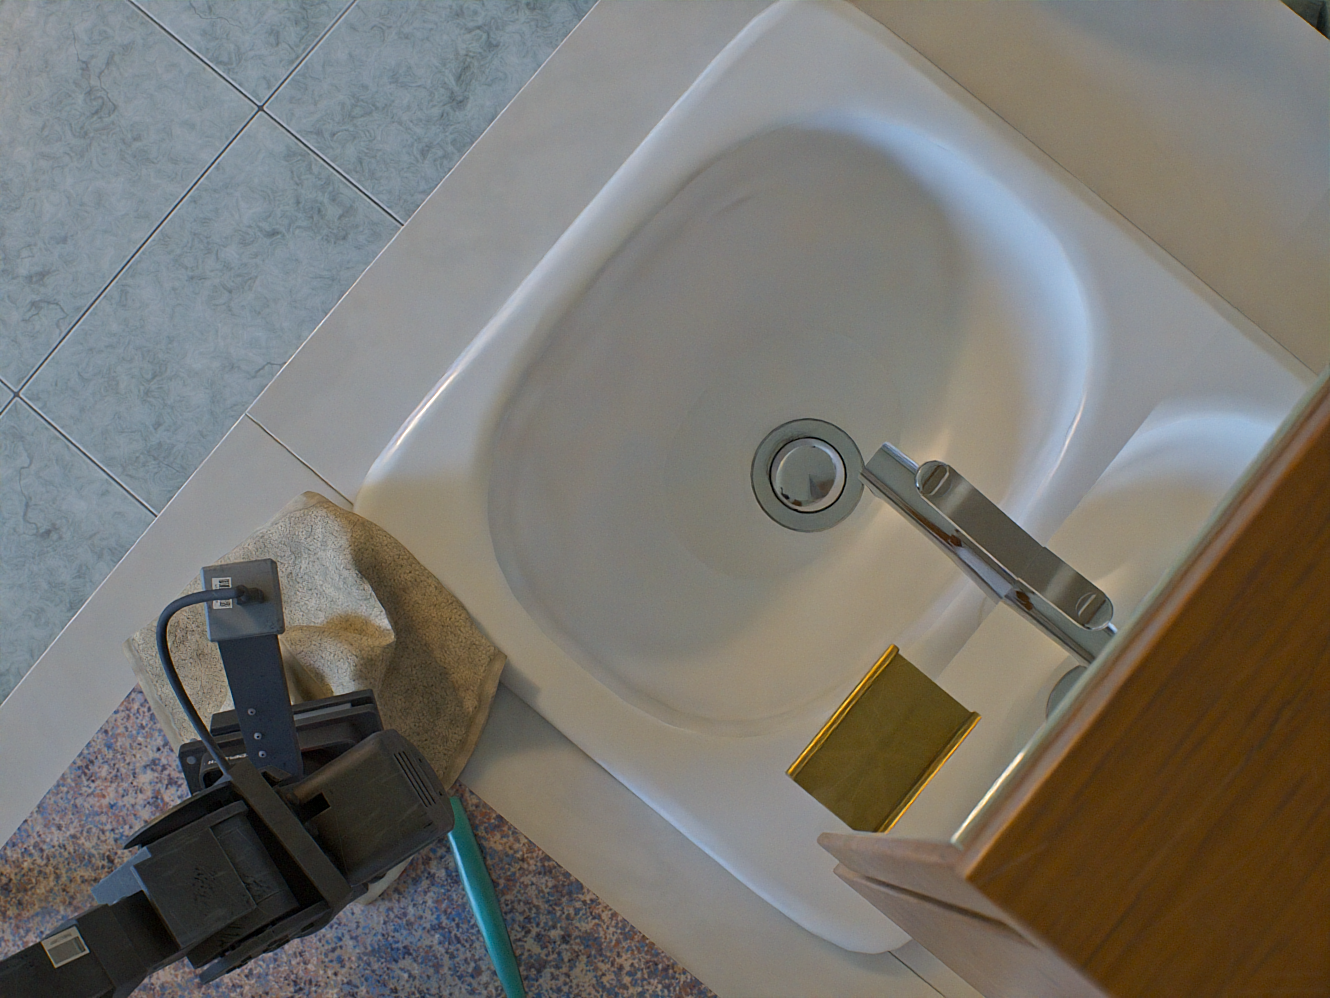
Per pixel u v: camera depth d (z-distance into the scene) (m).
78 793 1.435
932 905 0.638
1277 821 0.414
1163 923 0.412
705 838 1.417
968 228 1.520
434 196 1.480
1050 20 1.493
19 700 1.444
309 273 2.351
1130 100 1.487
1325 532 0.419
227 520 1.457
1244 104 1.486
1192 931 0.411
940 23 1.493
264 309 2.347
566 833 1.434
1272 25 1.493
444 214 1.479
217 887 1.157
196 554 1.454
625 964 1.423
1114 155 1.483
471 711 1.429
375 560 1.414
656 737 1.424
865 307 1.584
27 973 1.080
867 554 1.563
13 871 1.429
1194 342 1.450
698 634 1.550
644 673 1.501
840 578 1.562
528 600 1.450
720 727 1.443
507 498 1.473
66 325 2.345
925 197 1.524
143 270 2.351
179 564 1.454
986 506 1.282
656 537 1.568
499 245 1.476
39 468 2.329
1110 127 1.485
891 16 1.493
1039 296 1.503
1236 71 1.489
